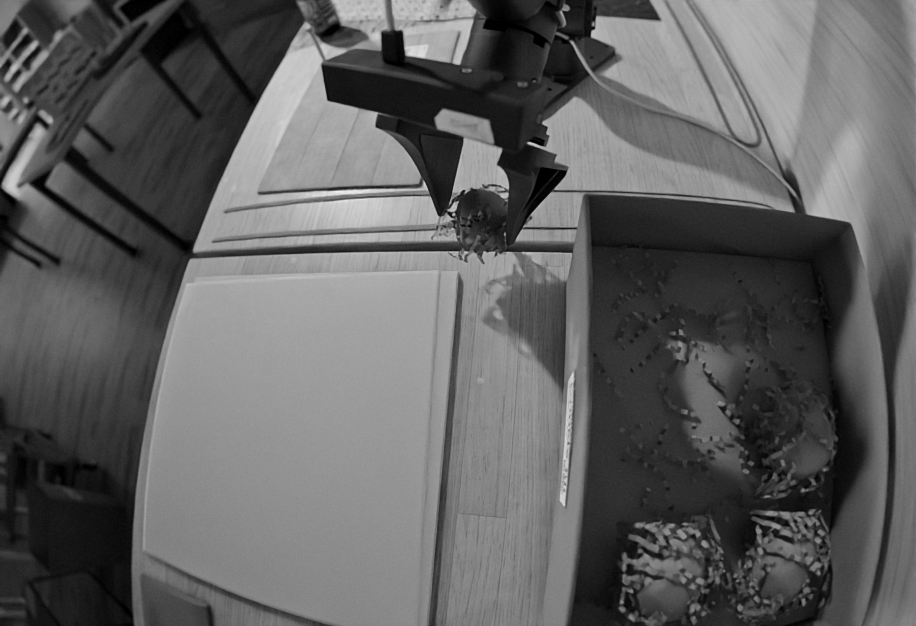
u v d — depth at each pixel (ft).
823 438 0.556
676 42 1.555
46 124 6.584
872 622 0.418
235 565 1.038
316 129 1.692
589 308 0.704
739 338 0.801
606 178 1.326
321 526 1.051
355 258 1.393
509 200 0.896
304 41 2.101
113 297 5.818
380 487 1.067
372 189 1.497
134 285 5.770
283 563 1.023
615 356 0.850
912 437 0.536
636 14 1.679
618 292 0.901
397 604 0.933
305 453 1.141
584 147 1.393
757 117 1.404
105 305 5.806
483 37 0.712
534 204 1.021
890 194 0.653
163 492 1.173
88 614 3.661
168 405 1.299
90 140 9.043
